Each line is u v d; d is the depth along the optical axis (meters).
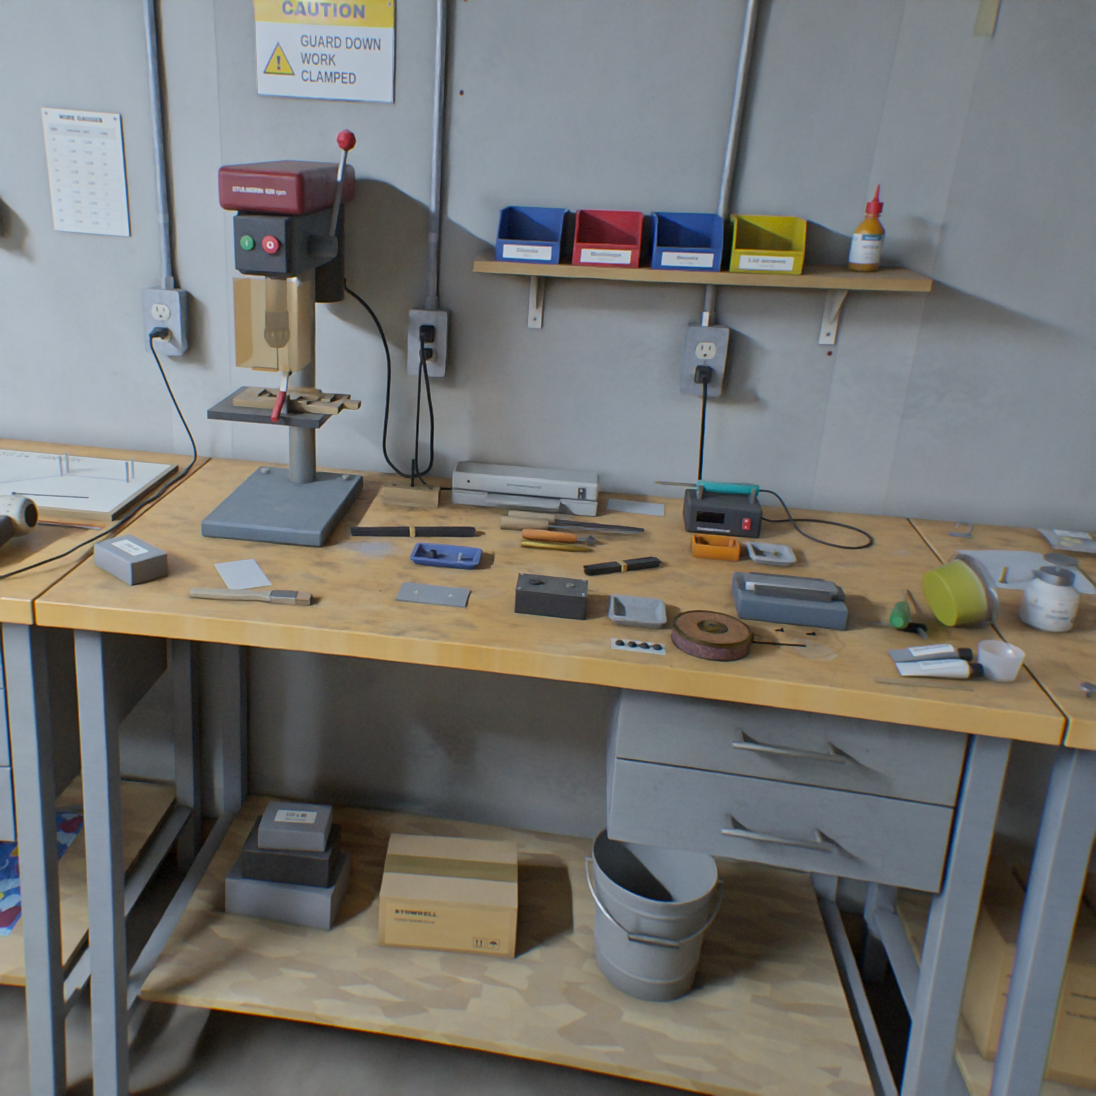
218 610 1.447
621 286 1.872
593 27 1.757
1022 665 1.407
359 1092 1.847
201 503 1.840
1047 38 1.676
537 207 1.839
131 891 2.034
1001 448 1.863
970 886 1.417
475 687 2.163
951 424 1.862
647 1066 1.696
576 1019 1.768
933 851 1.415
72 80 1.914
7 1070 1.882
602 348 1.910
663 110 1.777
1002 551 1.776
